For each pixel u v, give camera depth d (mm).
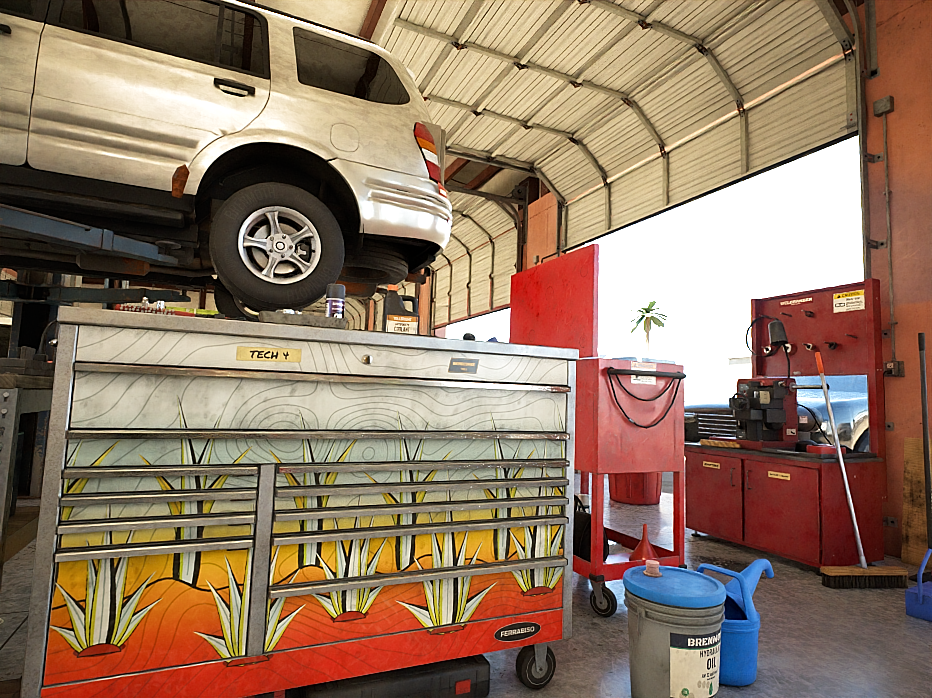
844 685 1843
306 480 1440
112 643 1238
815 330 3840
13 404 1249
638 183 5981
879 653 2096
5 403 1243
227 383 1377
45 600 1192
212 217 3204
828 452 3195
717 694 1639
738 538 3491
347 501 1480
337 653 1441
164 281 4163
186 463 1326
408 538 1544
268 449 1406
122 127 2714
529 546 1704
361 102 3314
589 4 4207
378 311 15961
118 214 2744
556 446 1772
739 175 4779
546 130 6091
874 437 3391
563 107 5692
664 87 5128
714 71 4717
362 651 1469
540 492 1735
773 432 3598
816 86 4189
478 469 1650
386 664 1493
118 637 1244
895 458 3545
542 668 1744
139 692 1253
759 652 2069
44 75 2598
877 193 3759
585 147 6315
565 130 6168
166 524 1277
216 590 1333
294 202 3059
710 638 1608
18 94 2543
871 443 3404
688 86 4952
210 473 1323
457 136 6306
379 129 3304
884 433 3407
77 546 1224
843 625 2357
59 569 1208
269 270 3010
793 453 3226
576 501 2746
